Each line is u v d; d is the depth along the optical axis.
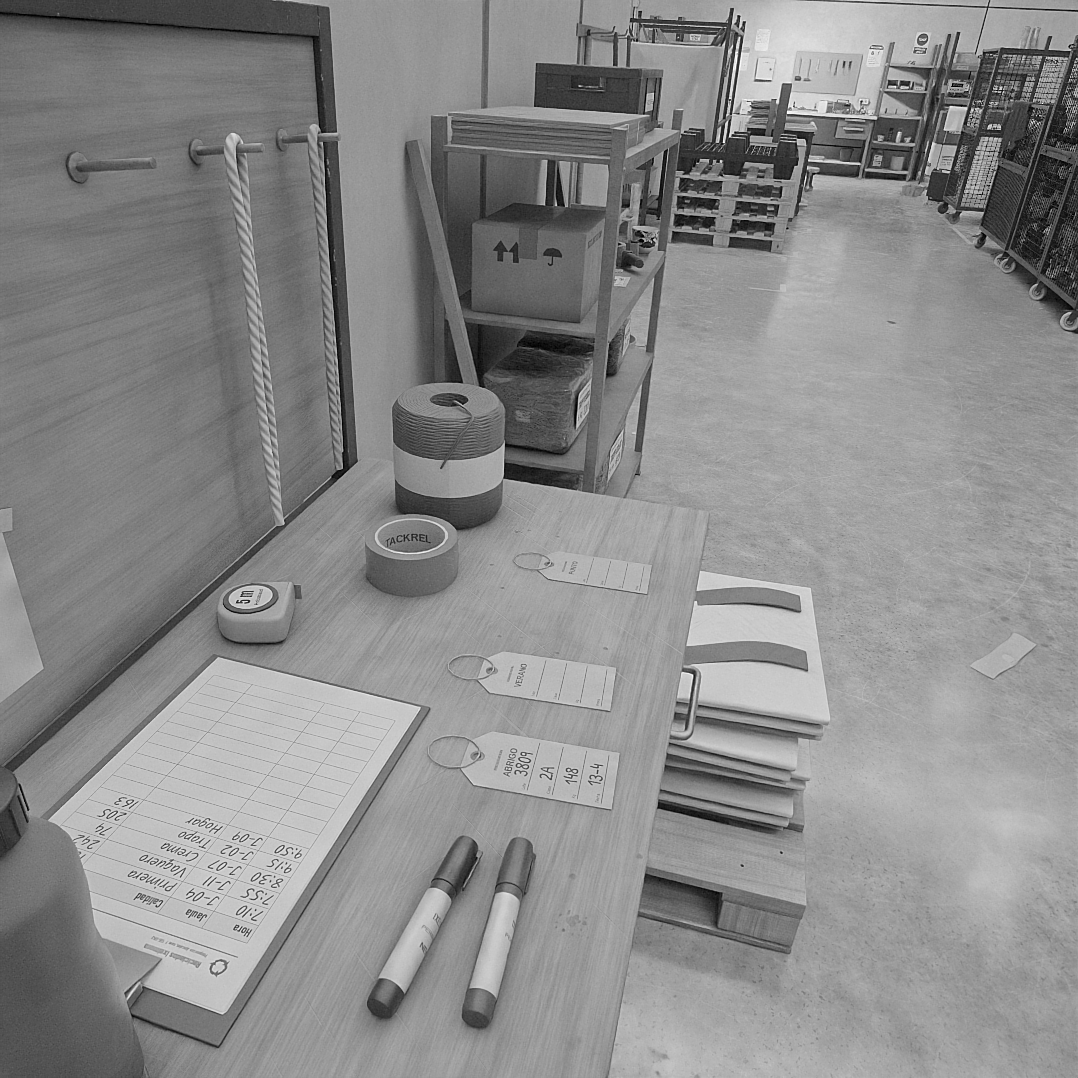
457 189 2.216
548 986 0.546
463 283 2.385
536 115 1.985
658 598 0.949
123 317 0.730
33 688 0.701
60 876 0.388
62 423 0.683
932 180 11.384
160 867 0.604
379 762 0.704
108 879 0.594
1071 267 5.865
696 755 1.577
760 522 3.057
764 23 13.323
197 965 0.542
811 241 8.233
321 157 0.925
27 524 0.666
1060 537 3.074
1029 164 7.099
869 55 13.173
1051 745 2.099
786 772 1.543
